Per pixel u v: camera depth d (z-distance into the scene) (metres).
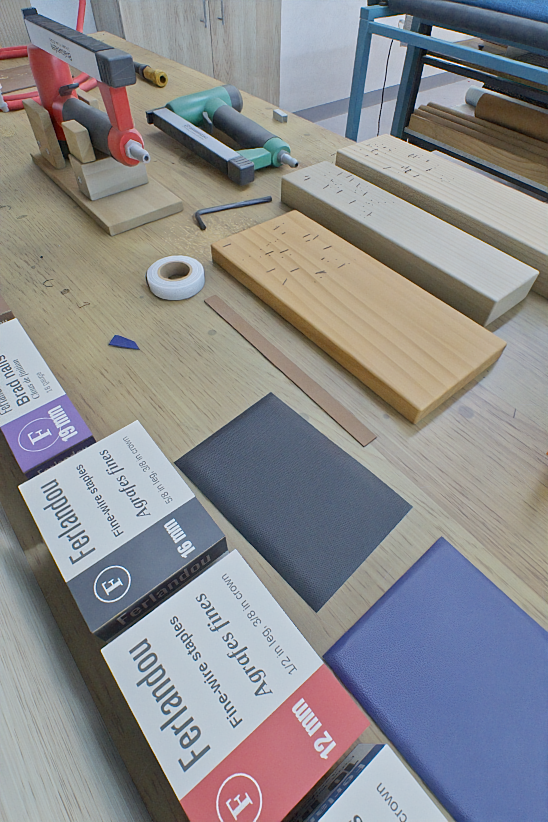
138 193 0.495
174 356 0.353
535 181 1.729
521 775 0.193
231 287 0.410
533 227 0.417
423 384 0.316
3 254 0.438
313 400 0.327
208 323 0.378
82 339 0.364
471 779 0.192
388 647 0.225
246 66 2.188
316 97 2.918
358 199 0.458
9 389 0.268
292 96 2.799
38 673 0.165
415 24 1.703
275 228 0.441
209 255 0.442
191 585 0.187
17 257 0.435
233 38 2.061
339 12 2.630
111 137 0.413
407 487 0.284
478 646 0.226
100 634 0.181
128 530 0.202
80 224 0.475
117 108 0.390
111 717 0.205
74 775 0.141
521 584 0.247
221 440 0.304
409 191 0.468
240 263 0.403
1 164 0.565
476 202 0.444
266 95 2.359
